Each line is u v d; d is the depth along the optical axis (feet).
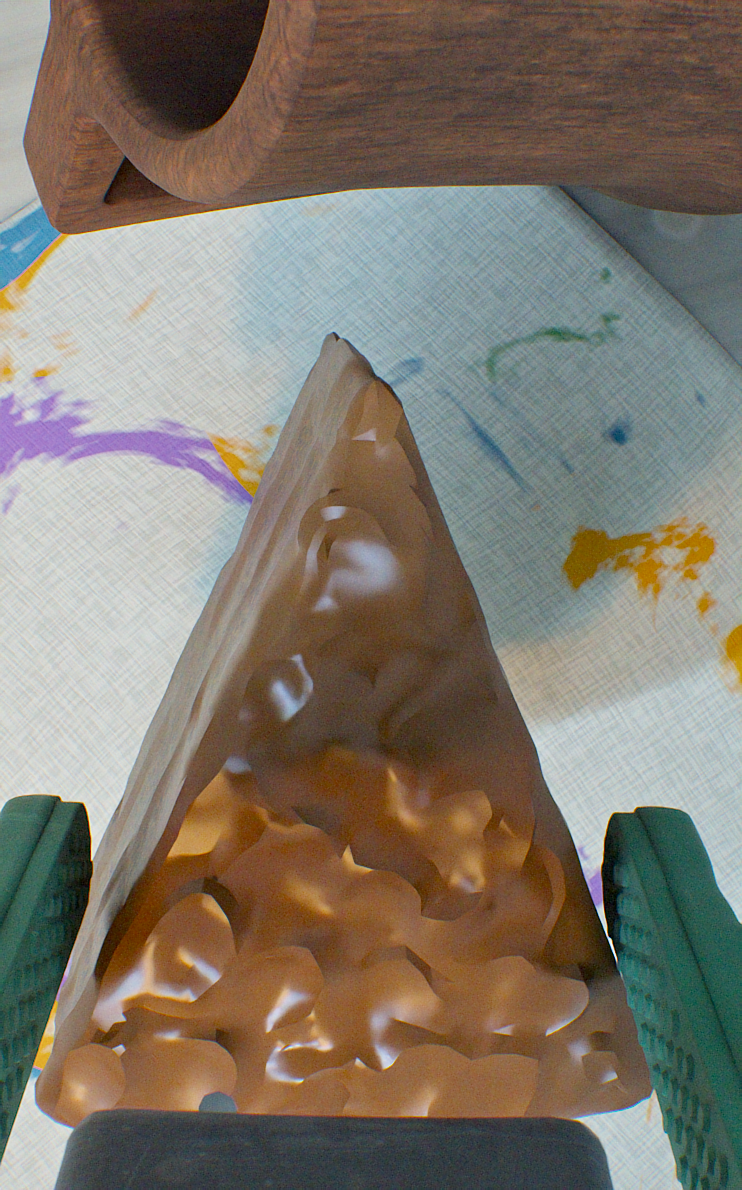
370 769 0.542
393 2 0.501
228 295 0.975
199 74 0.712
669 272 0.990
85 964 0.621
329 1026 0.570
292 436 0.654
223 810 0.541
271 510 0.636
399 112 0.559
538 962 0.566
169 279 0.974
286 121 0.537
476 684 0.536
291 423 0.691
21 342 0.968
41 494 0.964
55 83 0.747
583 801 0.963
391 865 0.547
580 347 0.979
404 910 0.559
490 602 0.969
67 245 0.973
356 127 0.558
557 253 0.983
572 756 0.964
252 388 0.973
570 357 0.979
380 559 0.515
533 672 0.967
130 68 0.697
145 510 0.965
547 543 0.972
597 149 0.645
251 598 0.583
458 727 0.539
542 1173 0.241
